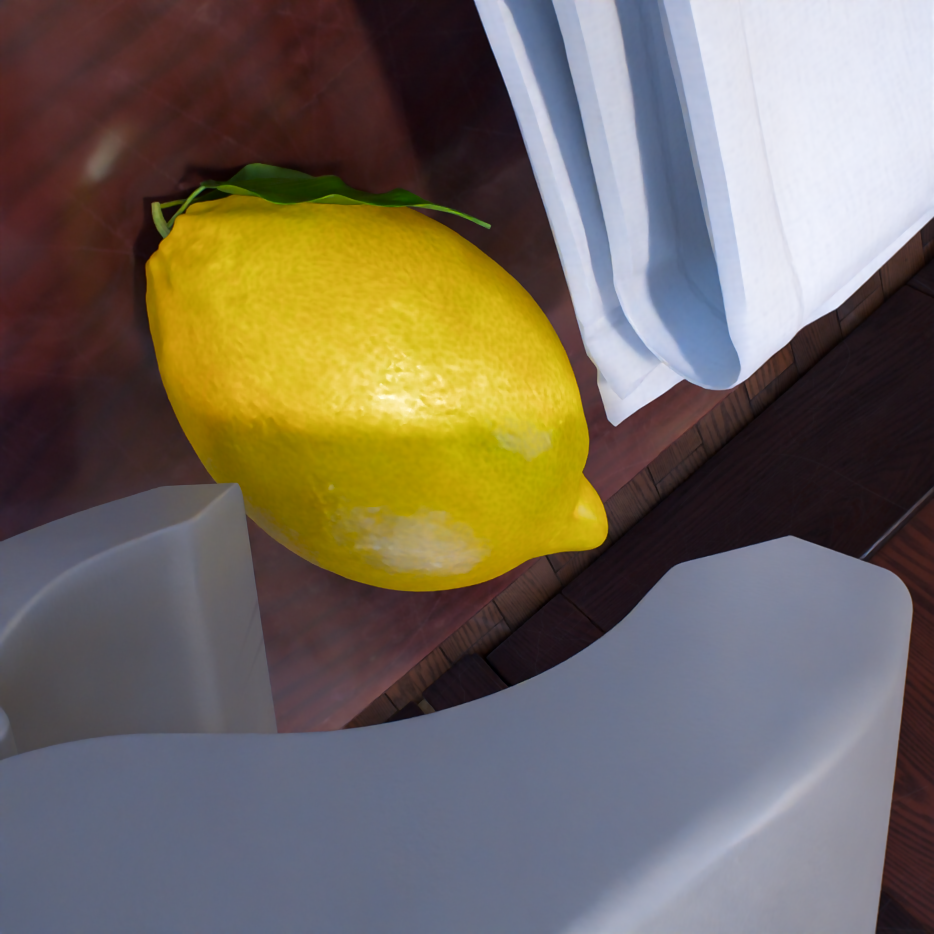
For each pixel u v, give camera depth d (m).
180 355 0.178
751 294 0.154
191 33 0.187
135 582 0.139
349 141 0.211
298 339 0.169
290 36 0.196
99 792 0.090
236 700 0.165
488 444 0.176
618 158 0.154
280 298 0.170
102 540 0.139
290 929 0.076
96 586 0.133
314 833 0.085
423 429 0.171
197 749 0.095
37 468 0.206
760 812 0.087
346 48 0.203
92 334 0.201
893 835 1.022
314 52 0.200
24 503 0.208
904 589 0.136
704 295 0.182
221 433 0.177
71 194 0.188
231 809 0.087
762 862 0.088
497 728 0.095
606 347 0.188
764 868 0.088
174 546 0.145
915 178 0.167
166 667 0.146
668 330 0.179
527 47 0.154
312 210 0.179
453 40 0.214
